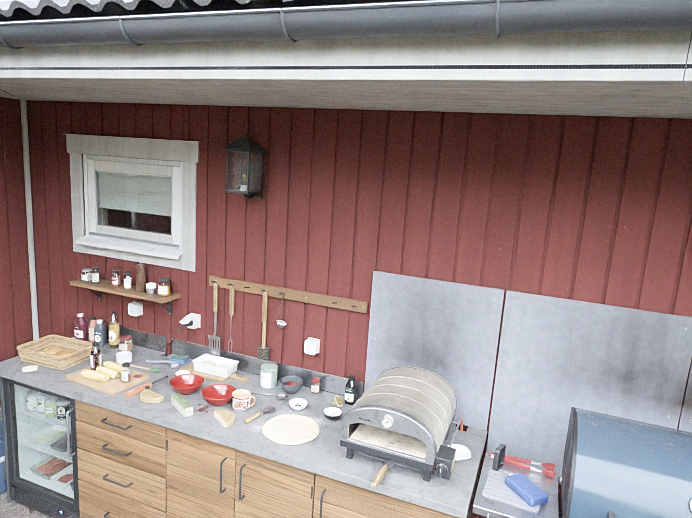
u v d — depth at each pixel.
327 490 2.178
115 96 2.705
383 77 1.512
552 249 2.300
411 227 2.527
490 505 1.973
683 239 2.115
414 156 2.467
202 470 2.426
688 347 2.141
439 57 1.444
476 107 2.137
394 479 2.087
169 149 2.985
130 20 1.660
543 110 2.084
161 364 3.048
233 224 2.914
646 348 2.201
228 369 2.874
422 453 2.075
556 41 1.329
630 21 1.176
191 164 2.945
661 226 2.128
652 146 2.096
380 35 1.417
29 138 3.410
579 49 1.313
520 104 1.945
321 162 2.653
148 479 2.570
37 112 3.347
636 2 1.146
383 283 2.606
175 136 2.969
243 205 2.870
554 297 2.310
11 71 2.071
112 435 2.619
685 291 2.131
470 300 2.453
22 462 3.075
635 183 2.139
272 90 2.021
